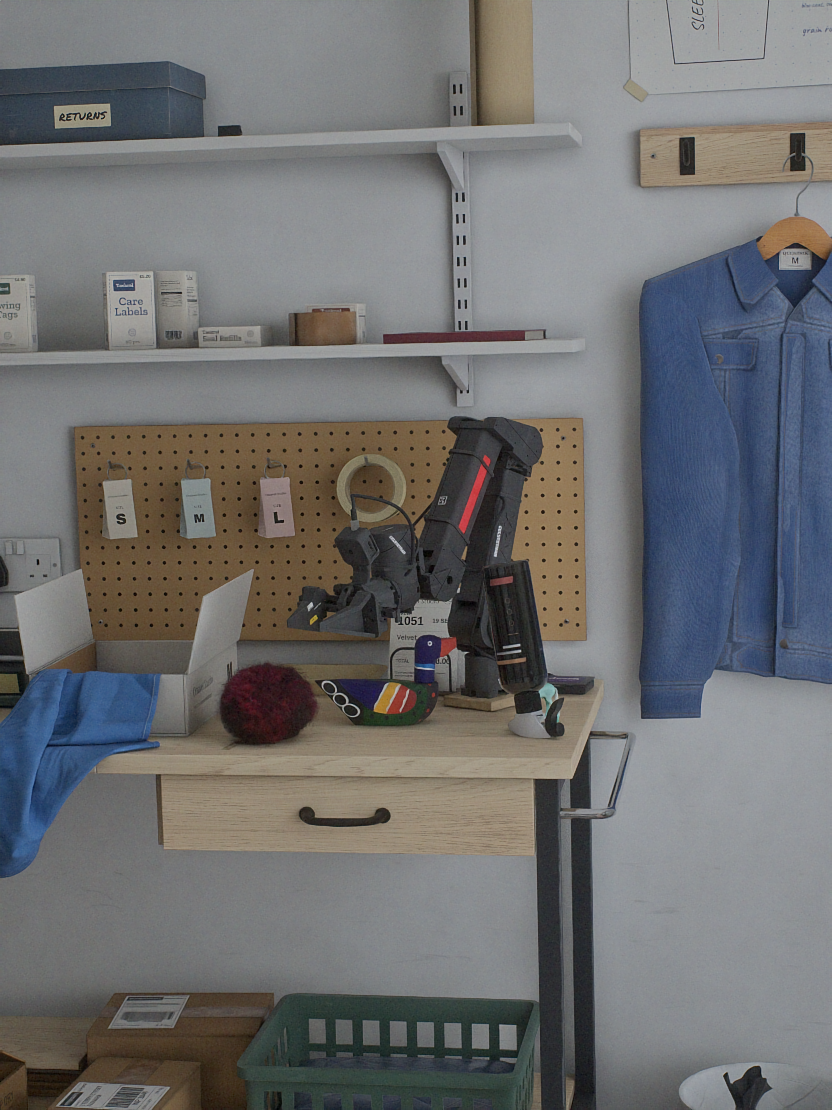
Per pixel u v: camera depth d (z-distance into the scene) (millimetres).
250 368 3177
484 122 2916
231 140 2912
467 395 3113
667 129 3015
